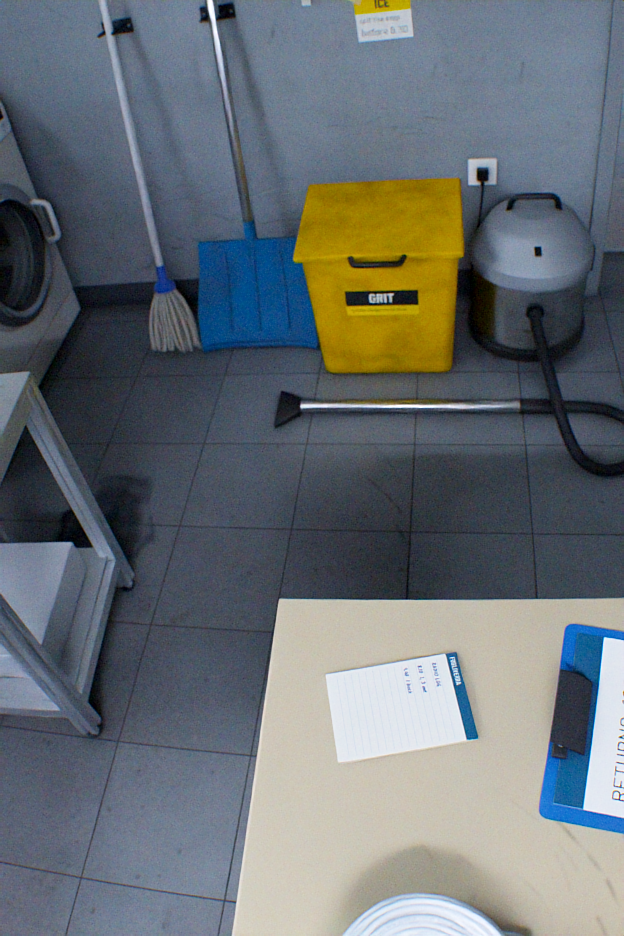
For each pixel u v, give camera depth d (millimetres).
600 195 2134
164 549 1939
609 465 1877
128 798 1501
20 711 1534
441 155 2138
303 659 854
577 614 840
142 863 1404
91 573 1728
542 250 1917
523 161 2110
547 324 2061
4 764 1584
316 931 653
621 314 2320
